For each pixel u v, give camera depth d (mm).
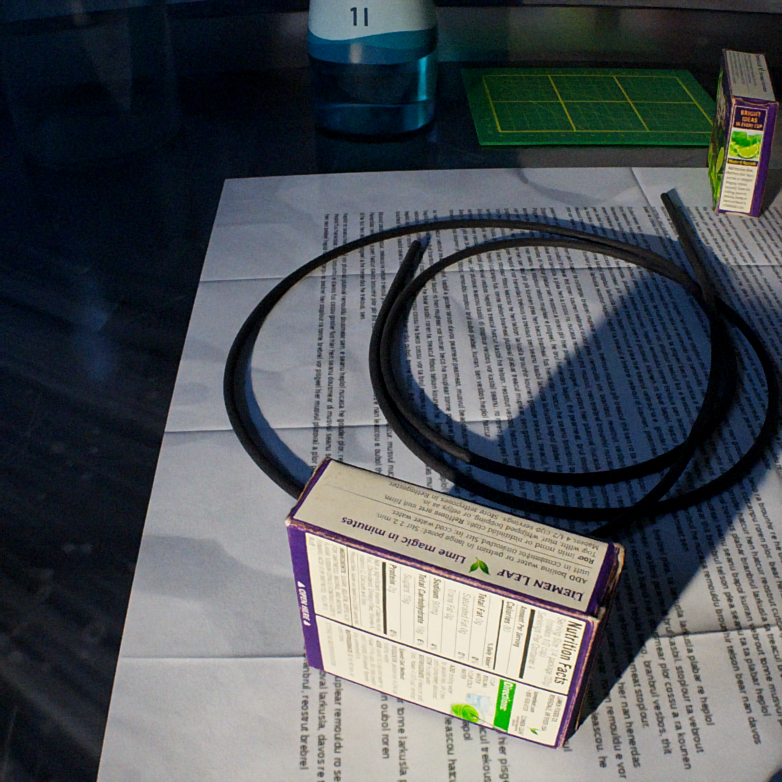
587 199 506
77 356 410
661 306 426
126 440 366
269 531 327
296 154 560
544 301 431
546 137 565
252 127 594
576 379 387
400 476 346
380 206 504
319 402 380
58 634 293
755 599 295
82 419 377
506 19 658
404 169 539
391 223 489
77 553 321
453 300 433
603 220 488
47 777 252
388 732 264
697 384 382
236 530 327
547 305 428
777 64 678
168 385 392
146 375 398
